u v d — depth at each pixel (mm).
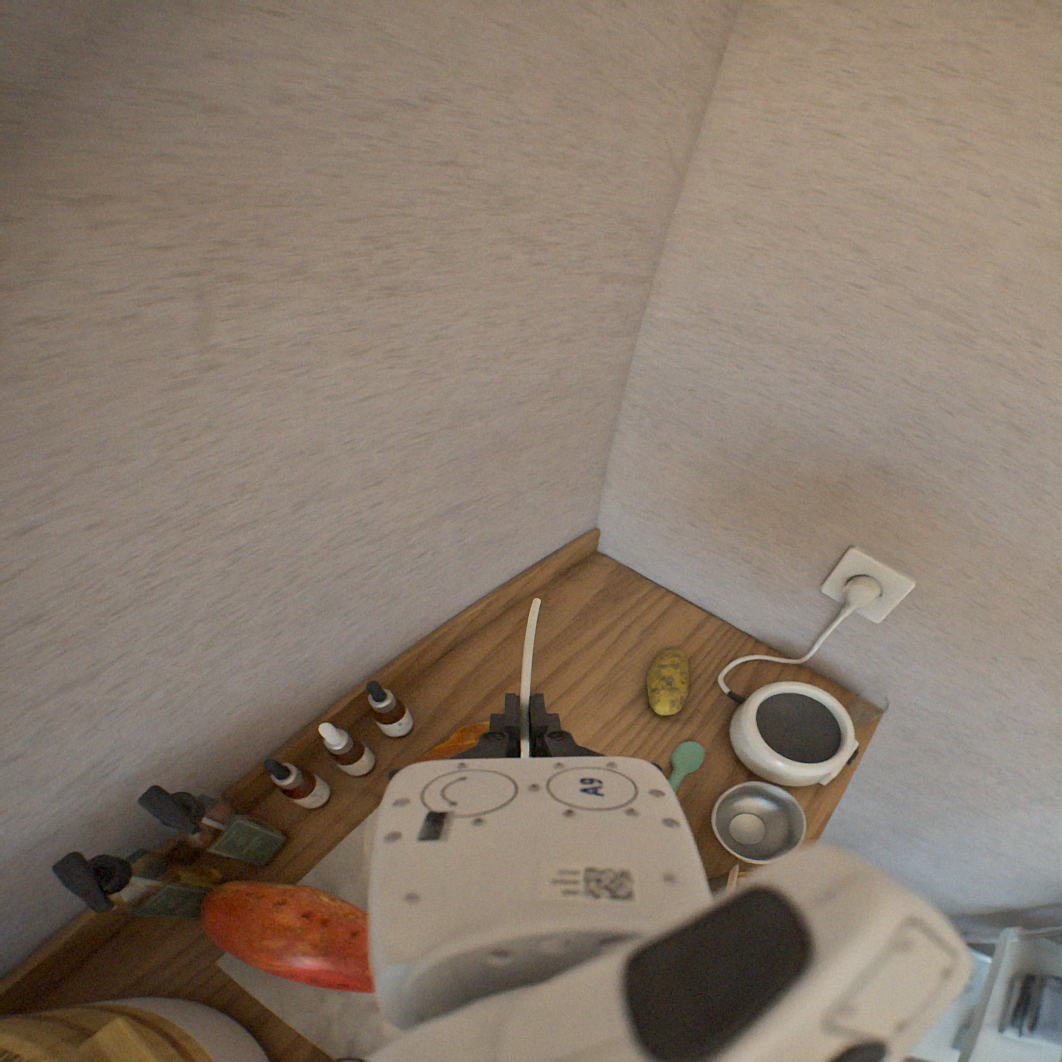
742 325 390
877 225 284
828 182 271
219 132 96
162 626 214
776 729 555
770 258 334
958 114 205
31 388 103
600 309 364
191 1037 191
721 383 443
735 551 595
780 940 61
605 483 604
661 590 689
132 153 82
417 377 273
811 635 640
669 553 646
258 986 272
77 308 101
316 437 240
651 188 287
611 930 94
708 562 628
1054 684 520
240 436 197
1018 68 171
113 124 73
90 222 87
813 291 344
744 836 504
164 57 69
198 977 257
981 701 589
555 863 123
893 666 615
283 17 81
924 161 236
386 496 325
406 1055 58
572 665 572
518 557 554
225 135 98
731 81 230
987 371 336
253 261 142
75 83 60
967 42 169
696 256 353
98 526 155
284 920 259
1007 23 154
